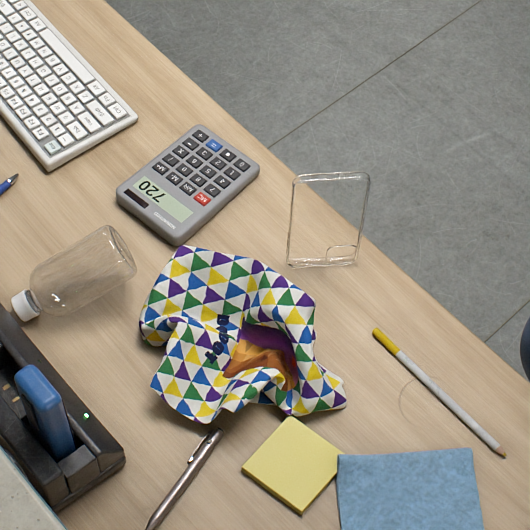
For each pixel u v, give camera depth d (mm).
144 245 1230
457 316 2017
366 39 2495
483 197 2205
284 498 1020
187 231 1223
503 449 1066
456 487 1031
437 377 1124
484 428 1083
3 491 685
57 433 961
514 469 1050
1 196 1268
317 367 1074
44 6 1481
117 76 1399
